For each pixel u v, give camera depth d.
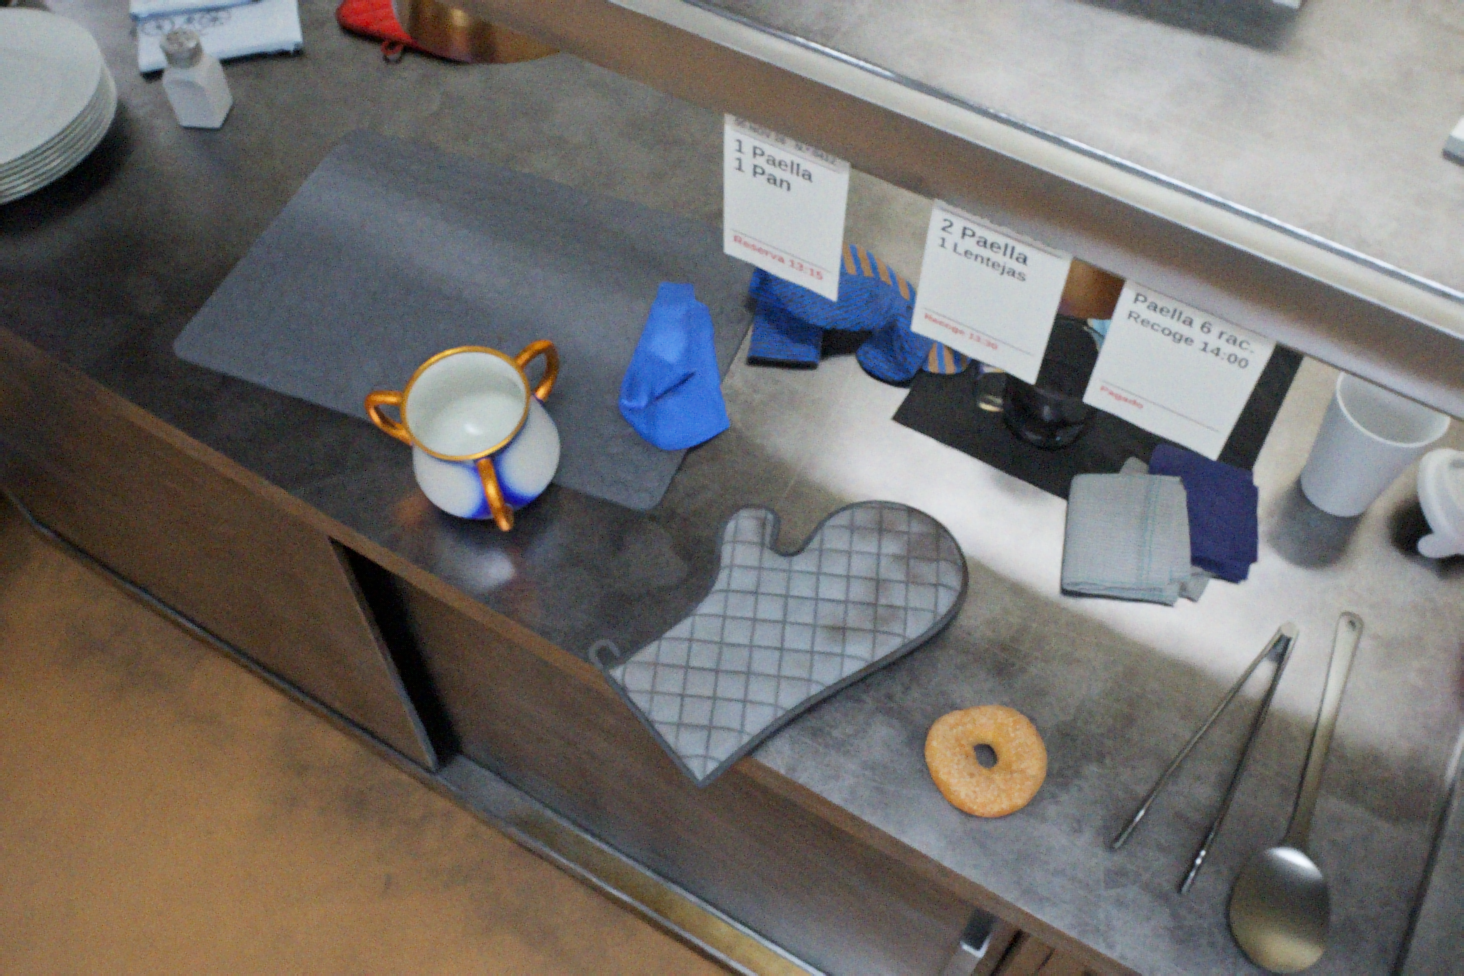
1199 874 0.942
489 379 1.098
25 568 2.122
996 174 0.619
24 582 2.107
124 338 1.219
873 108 0.631
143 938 1.790
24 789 1.909
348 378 1.187
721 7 0.663
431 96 1.415
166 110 1.401
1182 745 0.998
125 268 1.269
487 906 1.822
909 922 1.288
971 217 0.668
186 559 1.602
